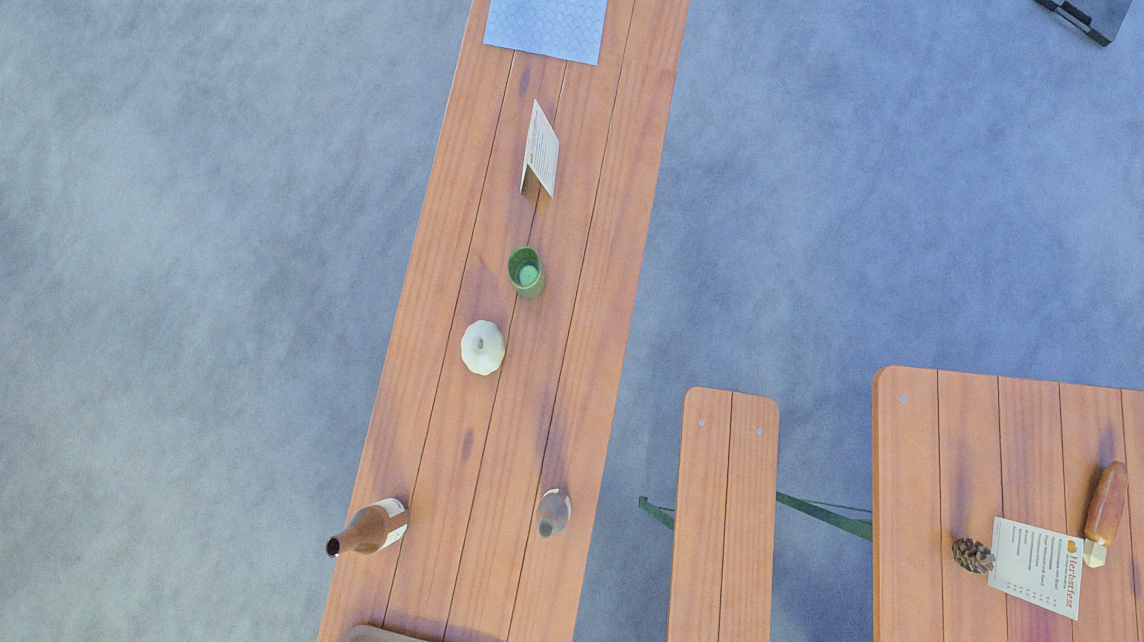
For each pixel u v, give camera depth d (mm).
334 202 1995
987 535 1026
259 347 1929
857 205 1913
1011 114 1936
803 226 1910
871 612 1724
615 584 1768
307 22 2105
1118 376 1795
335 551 841
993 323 1836
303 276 1960
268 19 2114
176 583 1826
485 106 1192
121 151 2060
